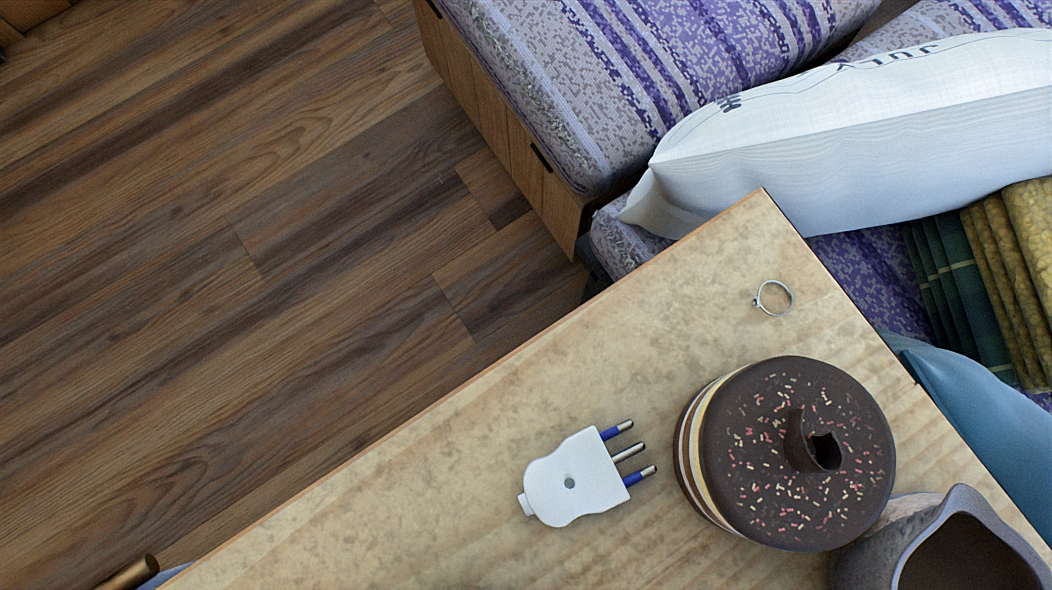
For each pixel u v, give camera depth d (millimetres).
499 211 1387
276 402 1311
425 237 1376
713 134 647
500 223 1382
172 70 1449
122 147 1414
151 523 1267
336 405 1309
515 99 969
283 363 1325
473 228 1380
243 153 1412
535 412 406
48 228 1380
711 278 423
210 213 1386
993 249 744
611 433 394
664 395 408
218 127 1423
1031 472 471
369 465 400
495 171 1404
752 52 945
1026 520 394
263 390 1315
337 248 1371
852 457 328
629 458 401
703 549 391
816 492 324
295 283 1357
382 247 1372
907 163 662
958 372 496
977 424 476
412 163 1408
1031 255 699
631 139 924
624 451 393
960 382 487
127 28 1468
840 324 417
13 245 1373
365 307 1347
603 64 934
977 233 770
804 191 660
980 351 775
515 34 944
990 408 486
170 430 1300
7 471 1286
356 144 1416
